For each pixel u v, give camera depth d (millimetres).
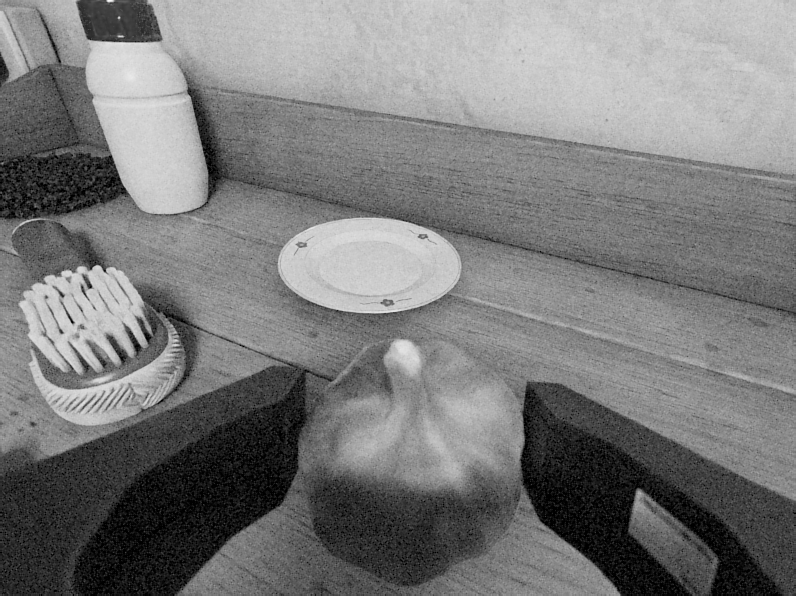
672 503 62
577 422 82
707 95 275
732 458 197
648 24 269
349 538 82
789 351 264
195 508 70
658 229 306
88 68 312
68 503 51
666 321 284
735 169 274
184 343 244
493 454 84
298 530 161
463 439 83
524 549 159
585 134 314
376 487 80
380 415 81
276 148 413
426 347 100
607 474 75
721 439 206
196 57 429
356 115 359
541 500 89
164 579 64
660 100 286
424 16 319
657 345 263
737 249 292
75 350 177
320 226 351
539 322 276
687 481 63
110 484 55
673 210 295
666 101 285
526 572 153
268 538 158
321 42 363
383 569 82
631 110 294
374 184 388
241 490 81
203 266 313
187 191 373
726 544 54
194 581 146
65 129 522
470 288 306
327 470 84
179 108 340
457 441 82
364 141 369
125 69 307
